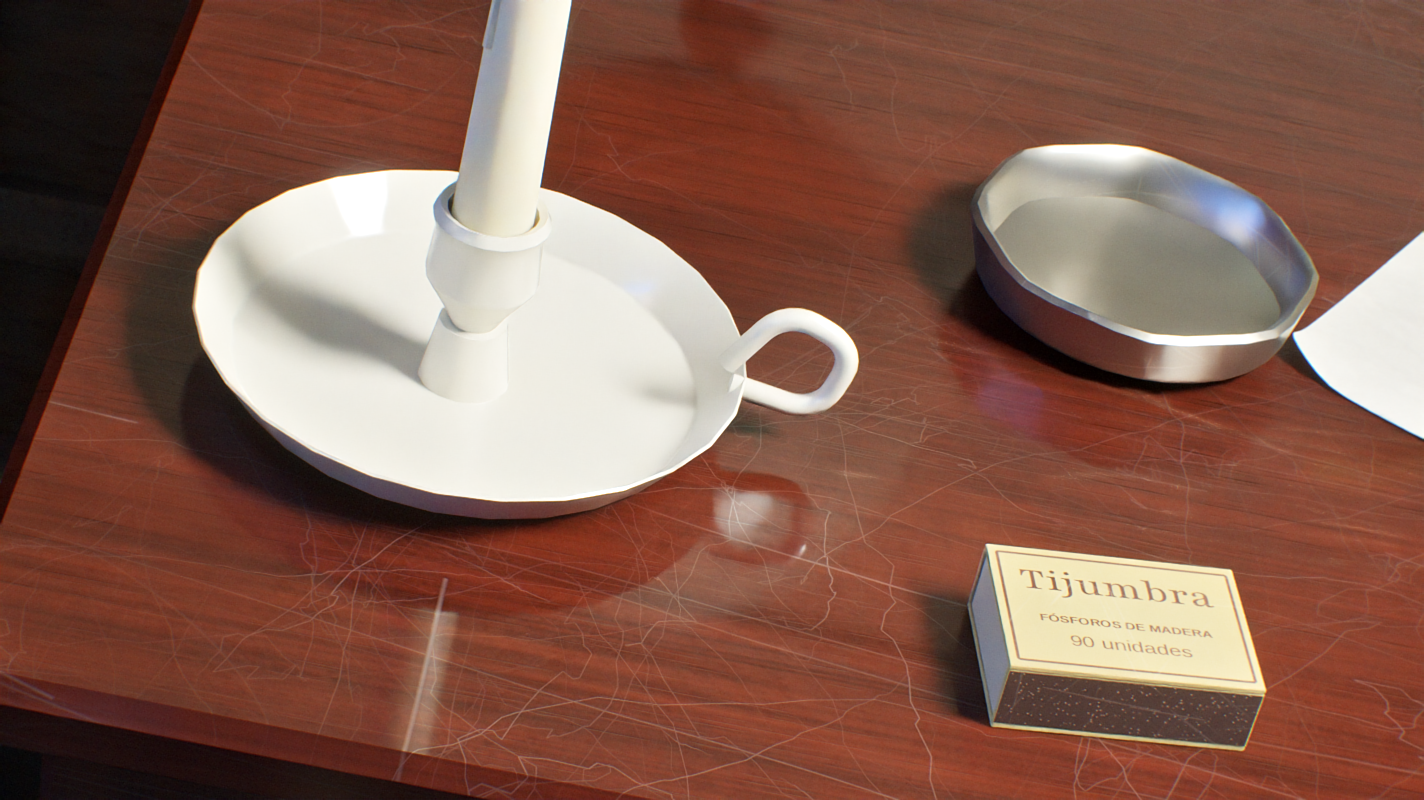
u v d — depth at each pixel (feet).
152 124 3.243
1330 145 3.620
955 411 3.108
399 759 2.618
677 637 2.785
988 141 3.494
